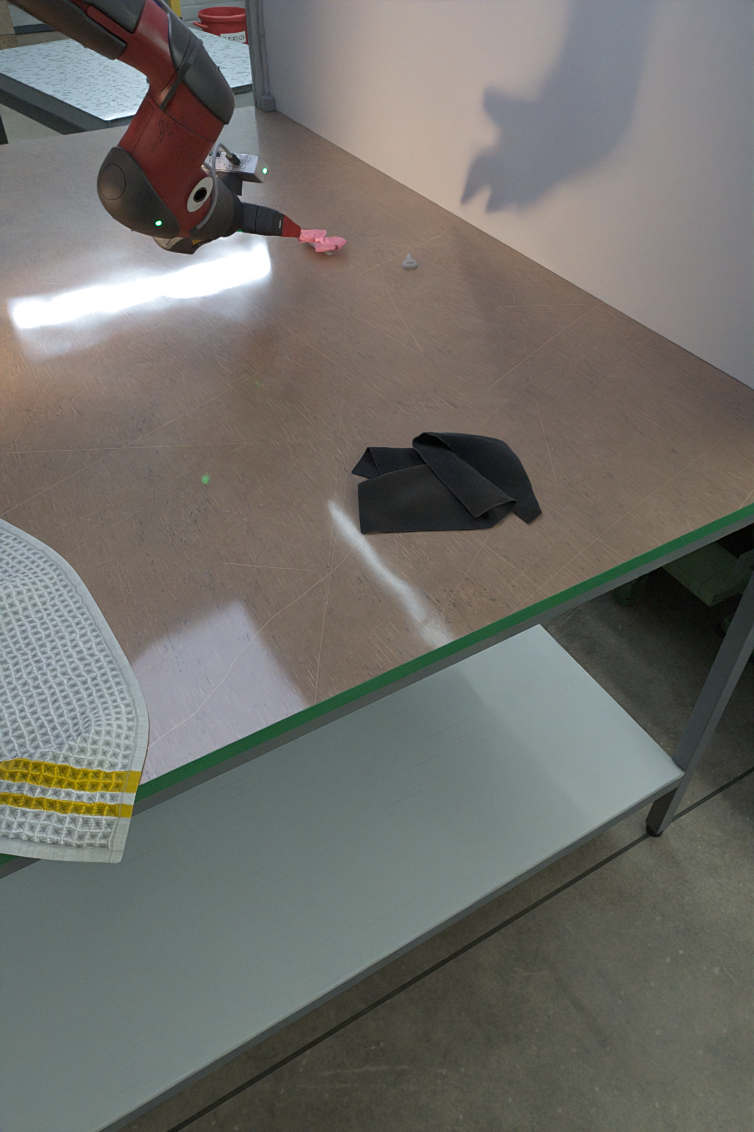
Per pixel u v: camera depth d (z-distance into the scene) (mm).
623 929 1417
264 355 1104
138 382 1054
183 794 1345
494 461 903
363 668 717
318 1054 1276
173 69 854
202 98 878
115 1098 1035
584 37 1083
